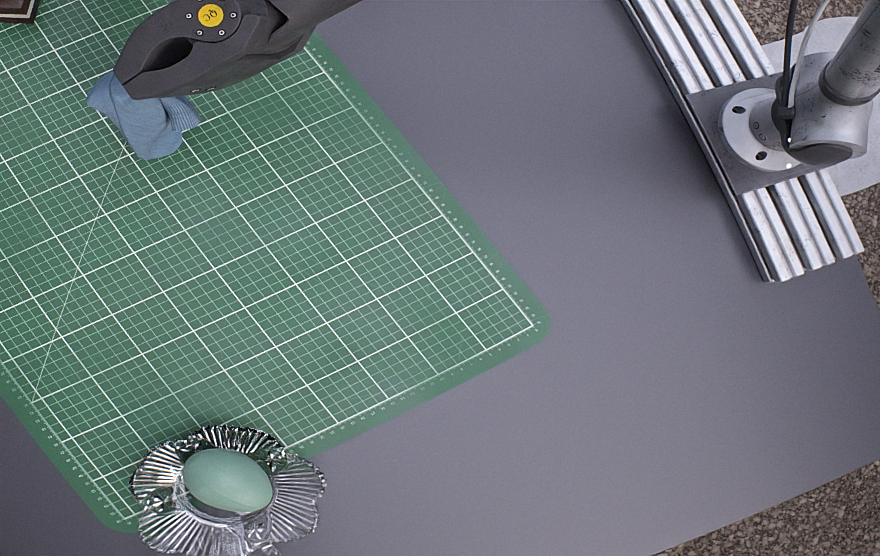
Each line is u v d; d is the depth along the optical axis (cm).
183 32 49.0
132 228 66.8
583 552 62.6
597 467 64.9
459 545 61.9
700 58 75.8
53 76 69.9
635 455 65.5
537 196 71.4
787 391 68.4
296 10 47.7
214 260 66.8
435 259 68.6
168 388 63.4
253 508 57.1
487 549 62.0
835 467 66.7
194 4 48.3
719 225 72.4
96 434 61.7
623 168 73.0
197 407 63.2
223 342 64.9
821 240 69.8
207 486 55.9
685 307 69.8
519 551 62.2
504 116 73.2
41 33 70.9
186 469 57.5
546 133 73.2
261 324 65.7
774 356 69.3
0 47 70.2
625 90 75.3
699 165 73.9
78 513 59.8
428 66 73.9
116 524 59.6
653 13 74.6
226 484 56.0
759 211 69.9
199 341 64.8
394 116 72.2
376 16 74.8
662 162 73.5
